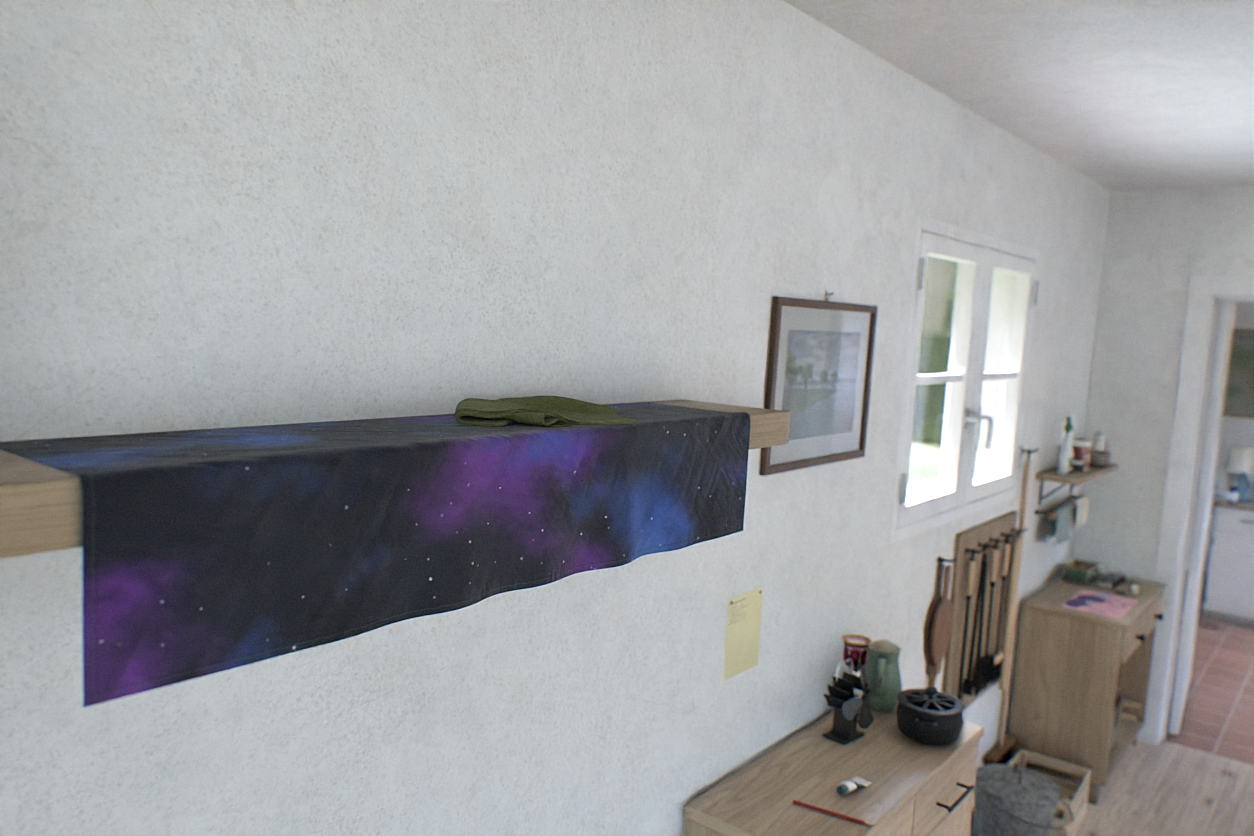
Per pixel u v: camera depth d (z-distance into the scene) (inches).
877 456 104.15
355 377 50.43
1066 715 149.57
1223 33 81.27
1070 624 148.45
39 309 38.30
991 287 127.08
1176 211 164.96
